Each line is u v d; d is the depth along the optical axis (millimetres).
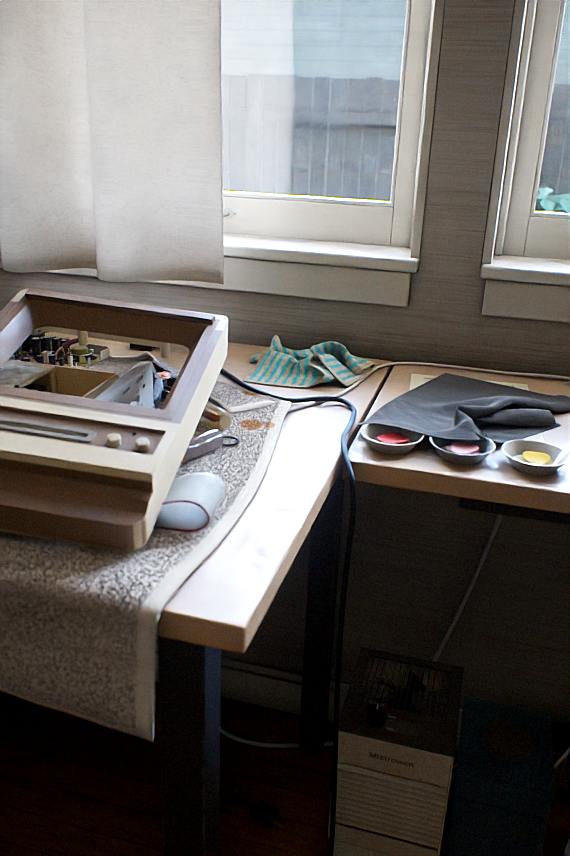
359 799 1129
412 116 1218
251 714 1540
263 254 1232
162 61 1124
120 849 1249
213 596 619
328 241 1312
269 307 1281
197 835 752
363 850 1159
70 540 659
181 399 757
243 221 1350
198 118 1153
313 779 1395
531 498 830
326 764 1428
